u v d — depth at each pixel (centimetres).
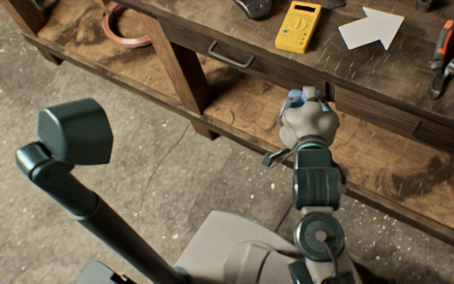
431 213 164.0
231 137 196.6
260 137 187.5
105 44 222.6
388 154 175.9
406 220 169.8
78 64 227.6
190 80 180.9
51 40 228.9
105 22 222.3
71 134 67.9
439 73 109.8
